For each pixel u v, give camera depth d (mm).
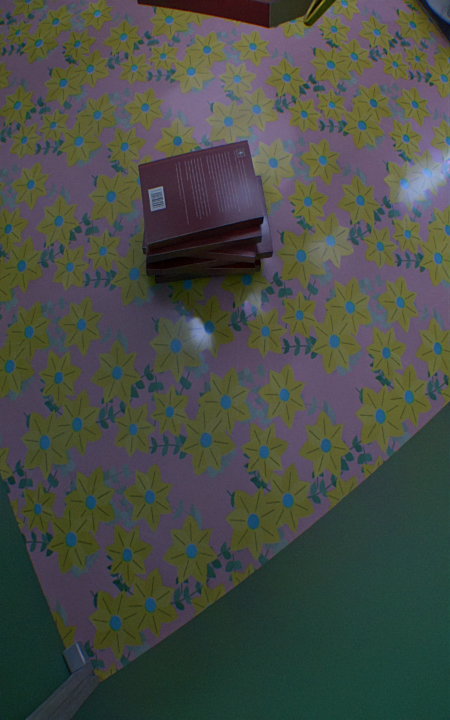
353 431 754
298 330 787
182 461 743
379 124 874
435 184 849
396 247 820
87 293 797
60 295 797
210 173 721
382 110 881
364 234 824
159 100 878
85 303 794
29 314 790
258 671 281
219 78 890
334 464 744
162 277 784
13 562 638
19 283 801
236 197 713
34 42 914
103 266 807
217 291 799
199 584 706
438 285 807
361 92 889
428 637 170
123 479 737
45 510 725
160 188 716
